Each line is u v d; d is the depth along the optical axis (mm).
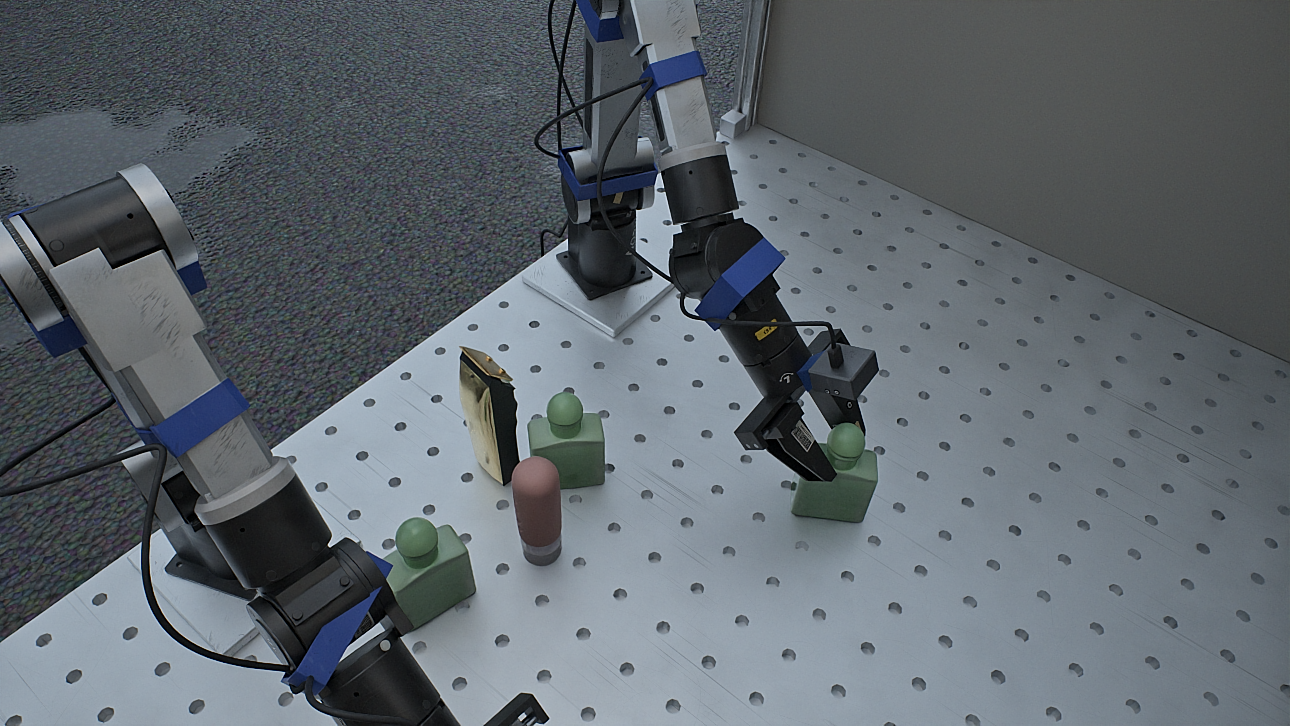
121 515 1741
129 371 491
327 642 536
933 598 835
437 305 2162
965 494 916
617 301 1074
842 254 1164
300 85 2801
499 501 893
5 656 769
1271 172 956
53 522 1726
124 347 486
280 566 525
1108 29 979
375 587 559
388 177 2497
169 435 498
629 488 907
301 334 2082
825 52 1220
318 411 1930
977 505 907
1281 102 914
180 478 710
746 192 1246
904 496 912
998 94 1099
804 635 806
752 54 1261
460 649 787
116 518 1736
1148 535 890
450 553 766
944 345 1058
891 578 848
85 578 1649
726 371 1019
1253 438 978
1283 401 1016
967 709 766
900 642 805
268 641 550
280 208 2390
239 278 2202
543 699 759
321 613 539
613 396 988
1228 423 991
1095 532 890
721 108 2792
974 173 1179
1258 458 960
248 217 2360
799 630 809
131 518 1738
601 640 797
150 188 500
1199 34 927
